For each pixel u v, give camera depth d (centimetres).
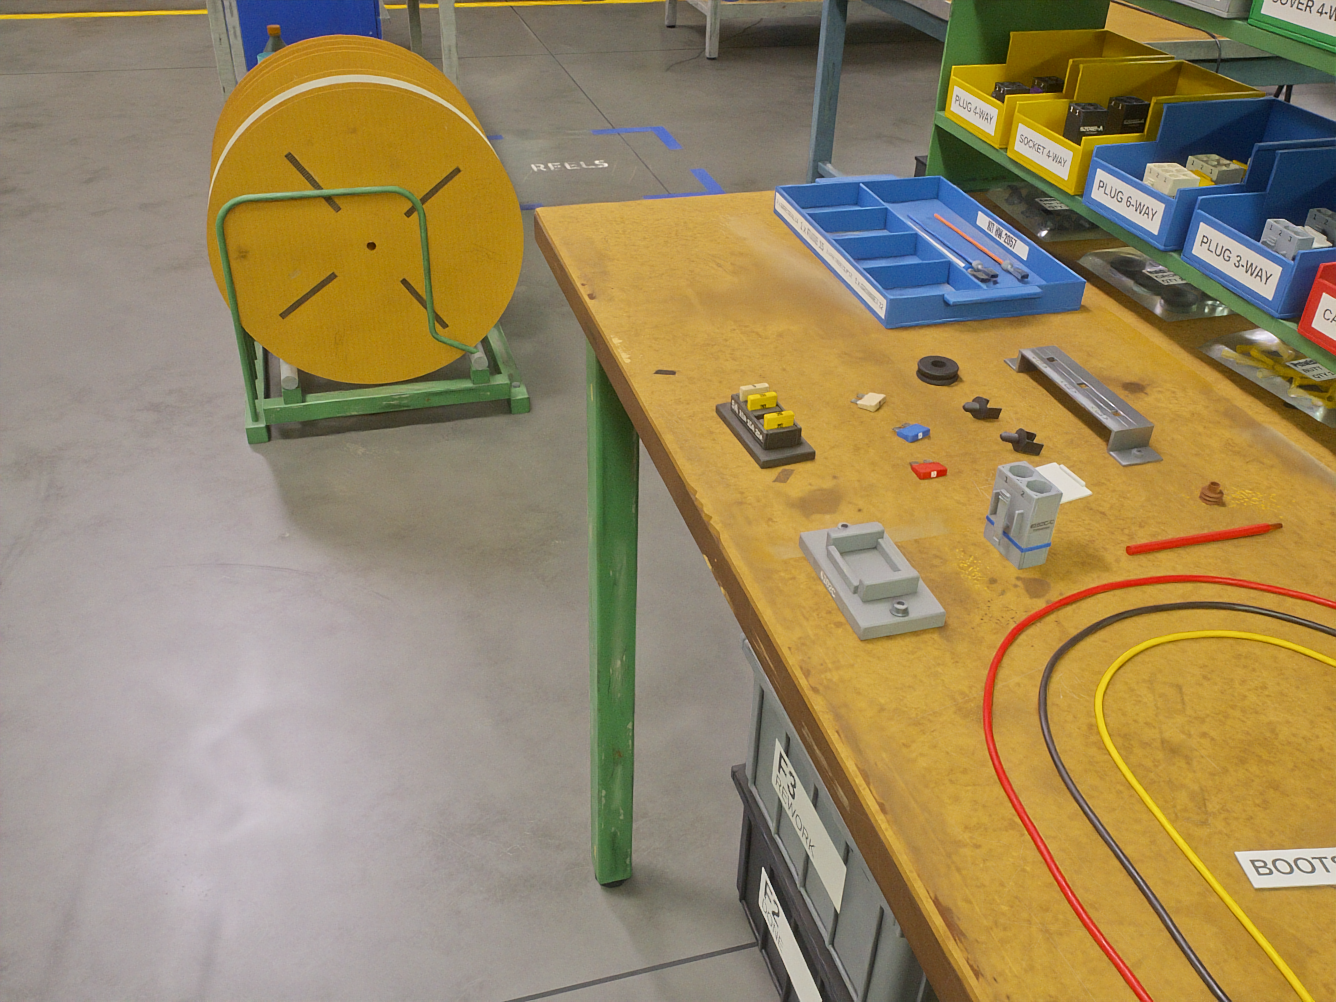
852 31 578.5
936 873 49.1
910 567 65.0
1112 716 57.2
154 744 174.0
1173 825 51.7
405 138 224.7
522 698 184.5
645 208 113.0
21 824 161.1
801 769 123.3
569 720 180.9
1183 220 86.3
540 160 400.9
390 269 237.6
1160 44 234.1
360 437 247.8
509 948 147.5
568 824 164.1
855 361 87.7
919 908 48.4
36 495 226.3
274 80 239.2
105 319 290.0
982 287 93.9
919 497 72.7
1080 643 61.7
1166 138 94.3
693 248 105.0
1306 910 48.2
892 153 419.6
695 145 420.1
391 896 153.3
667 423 79.2
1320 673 60.3
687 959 147.0
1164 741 55.9
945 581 65.7
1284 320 77.9
